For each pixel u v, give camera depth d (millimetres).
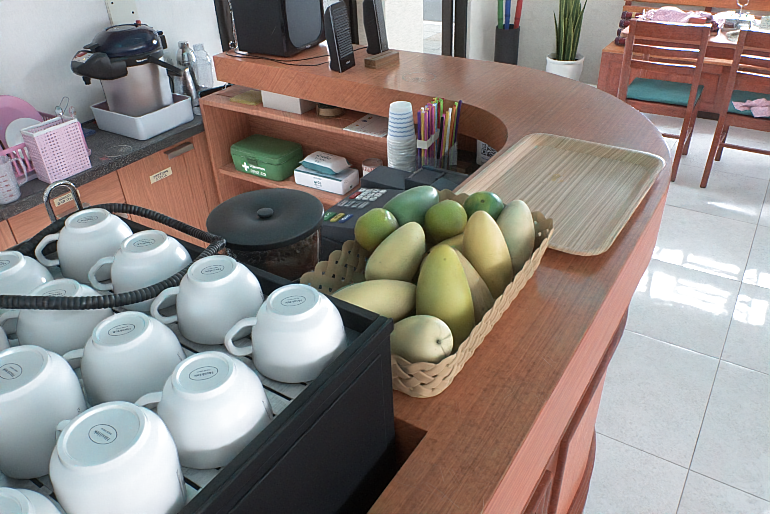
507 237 902
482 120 1601
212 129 2374
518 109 1571
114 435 416
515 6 5267
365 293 748
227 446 484
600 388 1484
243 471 460
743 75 3200
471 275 817
